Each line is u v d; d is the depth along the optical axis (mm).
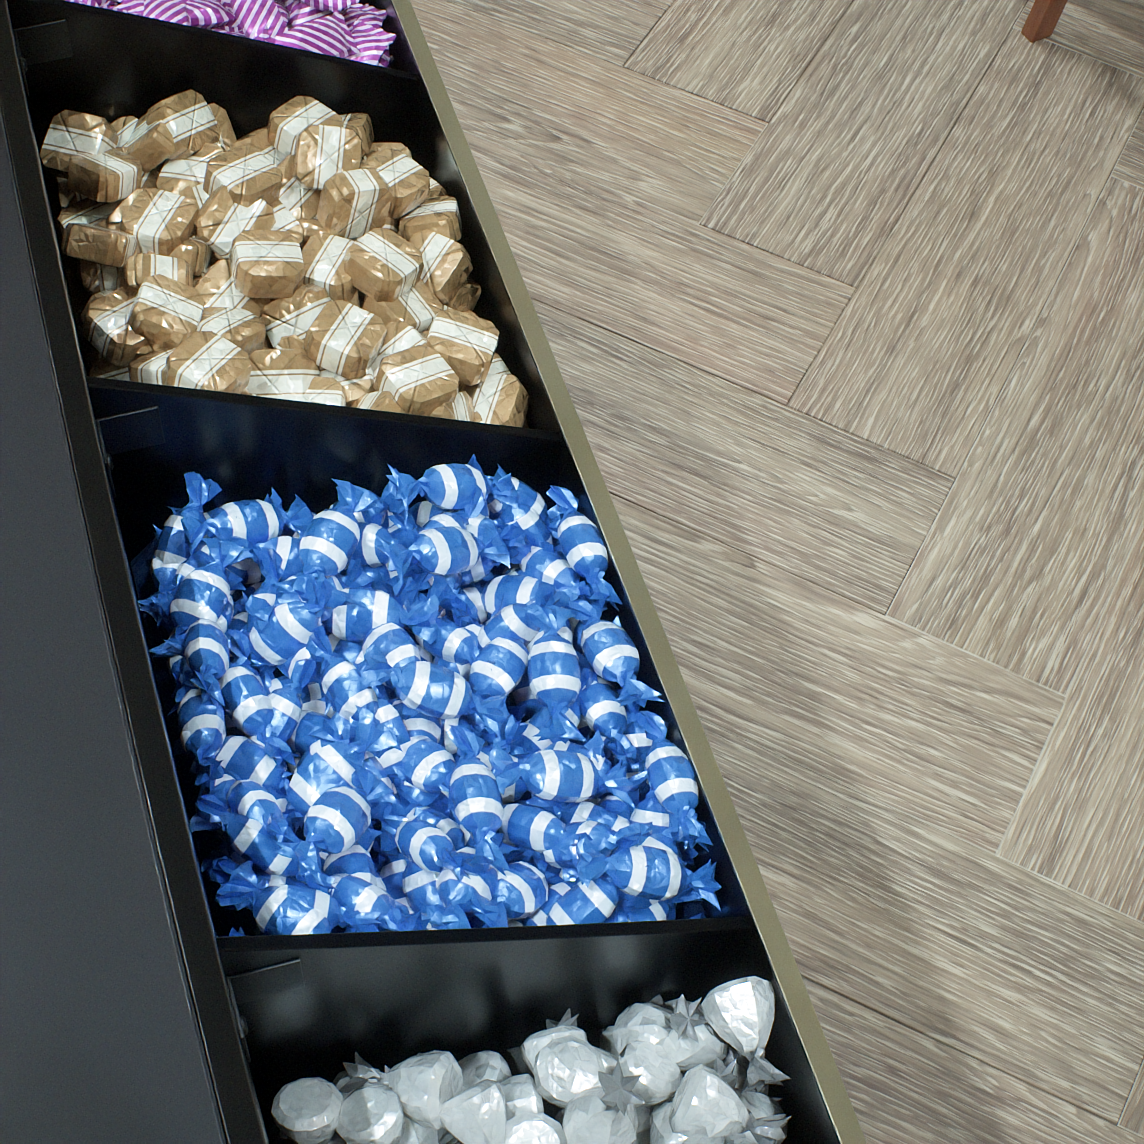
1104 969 1568
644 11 2182
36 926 549
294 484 753
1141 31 2206
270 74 864
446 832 677
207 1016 540
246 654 703
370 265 803
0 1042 530
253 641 699
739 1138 657
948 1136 1488
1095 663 1729
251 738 684
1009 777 1663
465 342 790
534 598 742
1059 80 2150
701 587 1758
